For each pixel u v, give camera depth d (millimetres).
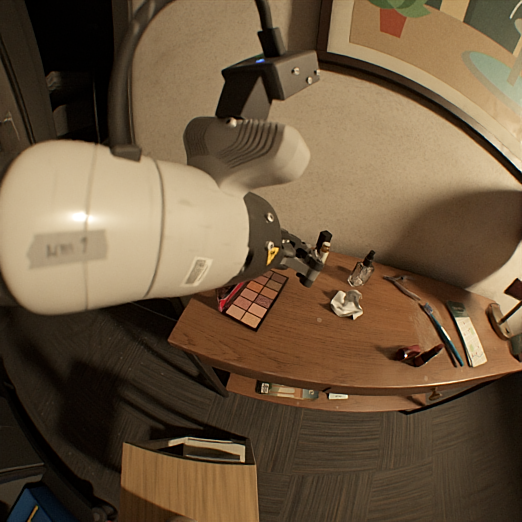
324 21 111
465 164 212
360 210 395
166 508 120
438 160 245
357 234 440
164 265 62
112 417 584
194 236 68
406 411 712
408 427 627
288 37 162
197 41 176
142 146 383
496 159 150
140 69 214
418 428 601
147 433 589
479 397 581
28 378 453
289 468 551
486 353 222
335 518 290
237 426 712
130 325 1040
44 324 812
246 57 209
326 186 380
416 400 620
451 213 307
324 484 464
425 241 387
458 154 208
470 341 252
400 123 232
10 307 731
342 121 274
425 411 675
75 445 349
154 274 63
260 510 359
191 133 91
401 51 112
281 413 778
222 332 285
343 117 267
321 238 404
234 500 166
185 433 643
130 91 254
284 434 693
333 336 292
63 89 346
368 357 262
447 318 320
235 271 102
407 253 429
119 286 51
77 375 674
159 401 739
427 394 762
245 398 827
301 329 300
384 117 237
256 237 104
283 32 154
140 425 610
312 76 66
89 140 1971
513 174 136
